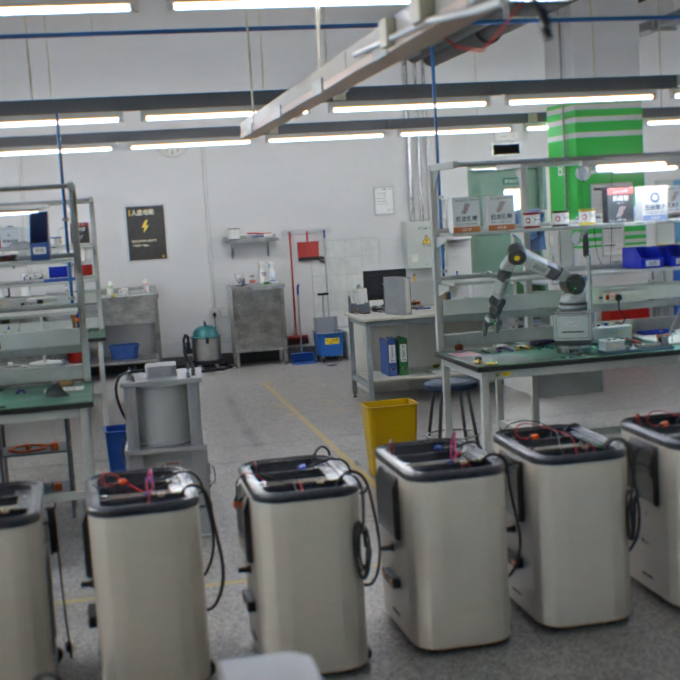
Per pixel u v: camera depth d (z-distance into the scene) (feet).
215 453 27.576
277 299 42.975
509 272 21.575
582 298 21.506
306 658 8.421
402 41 12.385
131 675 13.459
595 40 37.639
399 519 14.613
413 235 44.639
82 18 42.023
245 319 42.736
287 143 43.903
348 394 35.221
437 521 14.101
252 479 14.394
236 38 43.169
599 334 22.533
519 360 20.935
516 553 15.583
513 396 33.068
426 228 44.715
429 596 14.211
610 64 37.815
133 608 13.389
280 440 28.689
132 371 20.640
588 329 21.172
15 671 13.196
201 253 43.649
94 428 31.956
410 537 14.295
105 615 13.446
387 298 33.125
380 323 32.348
